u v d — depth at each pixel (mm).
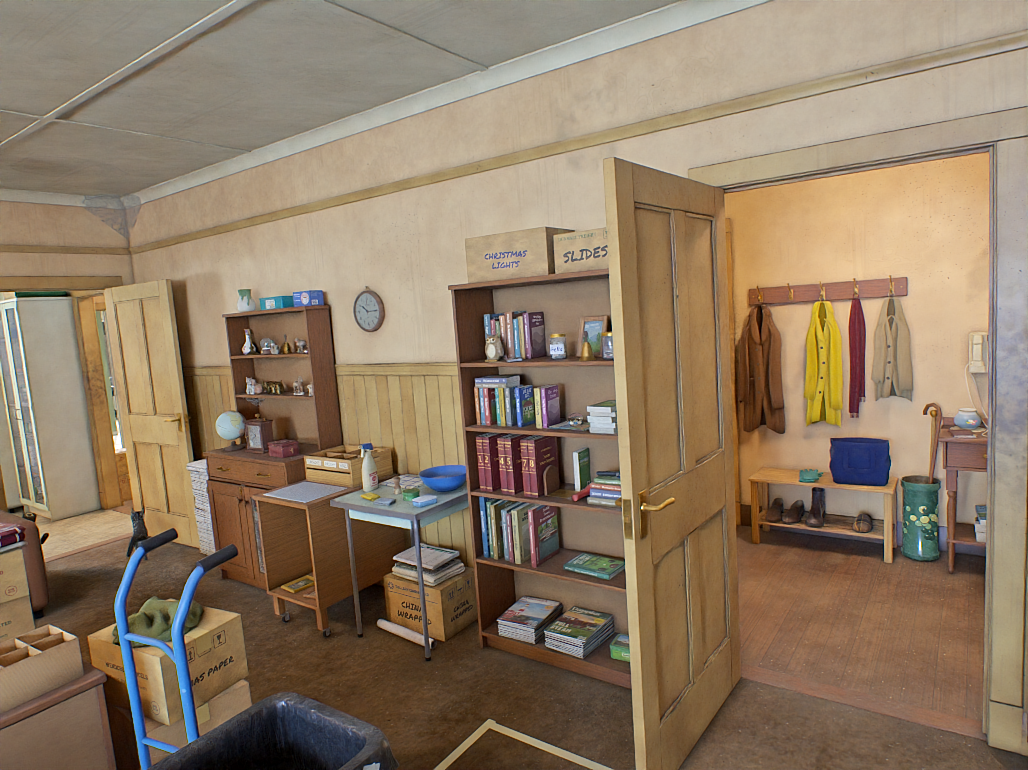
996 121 2012
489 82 3075
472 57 2871
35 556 3804
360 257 3767
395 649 3220
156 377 4944
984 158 3547
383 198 3600
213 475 4184
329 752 1394
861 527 3880
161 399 4947
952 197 3654
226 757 1368
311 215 3968
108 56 2570
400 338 3666
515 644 3043
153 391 4993
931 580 3525
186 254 4845
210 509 4224
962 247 3659
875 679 2678
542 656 3002
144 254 5209
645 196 1989
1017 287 2037
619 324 1889
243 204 4353
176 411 4835
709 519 2450
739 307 4421
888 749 2266
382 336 3748
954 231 3670
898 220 3821
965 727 2339
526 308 3110
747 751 2314
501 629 3103
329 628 3393
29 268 4755
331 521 3356
